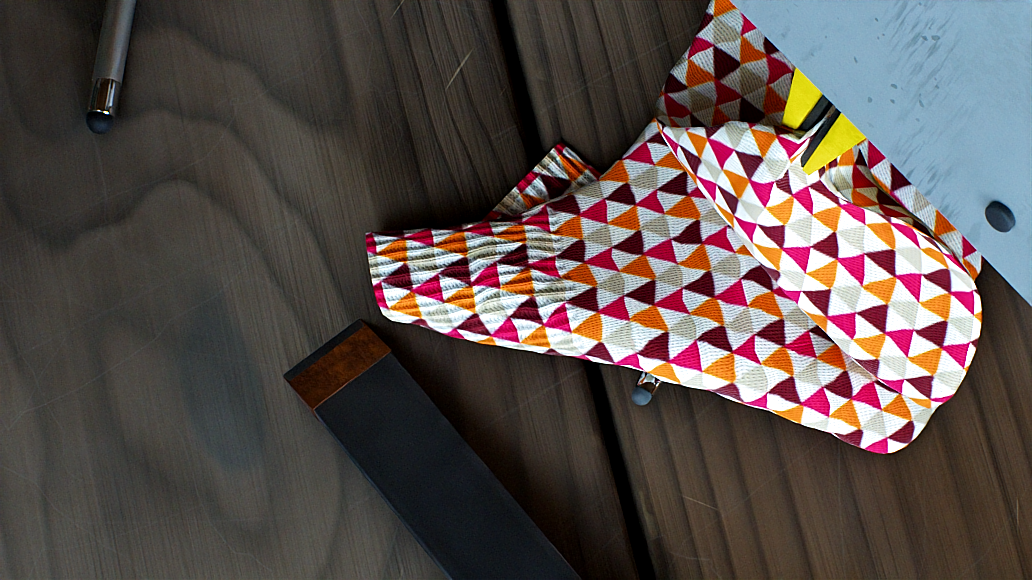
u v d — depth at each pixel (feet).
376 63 1.921
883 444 1.806
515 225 1.837
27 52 1.927
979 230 1.477
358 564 1.797
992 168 1.429
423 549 1.800
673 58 1.920
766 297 1.808
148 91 1.916
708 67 1.861
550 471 1.818
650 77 1.915
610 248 1.827
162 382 1.841
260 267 1.869
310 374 1.835
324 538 1.803
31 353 1.849
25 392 1.840
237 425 1.831
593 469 1.818
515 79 2.018
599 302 1.797
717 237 1.825
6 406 1.836
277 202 1.886
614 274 1.812
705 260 1.817
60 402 1.837
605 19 1.931
